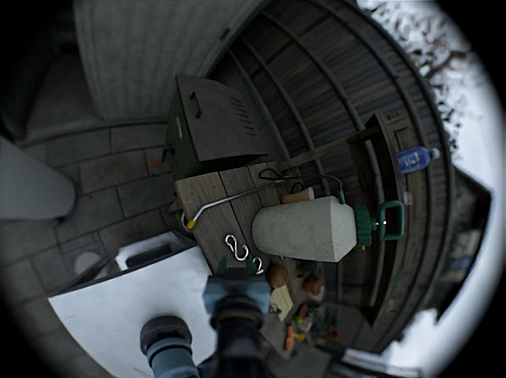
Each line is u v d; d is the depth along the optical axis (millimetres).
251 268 195
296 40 386
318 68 420
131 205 696
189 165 447
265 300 119
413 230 209
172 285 251
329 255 200
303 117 611
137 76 435
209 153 366
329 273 745
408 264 213
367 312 326
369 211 345
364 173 334
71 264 257
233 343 57
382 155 238
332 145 384
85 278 141
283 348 316
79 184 417
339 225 197
